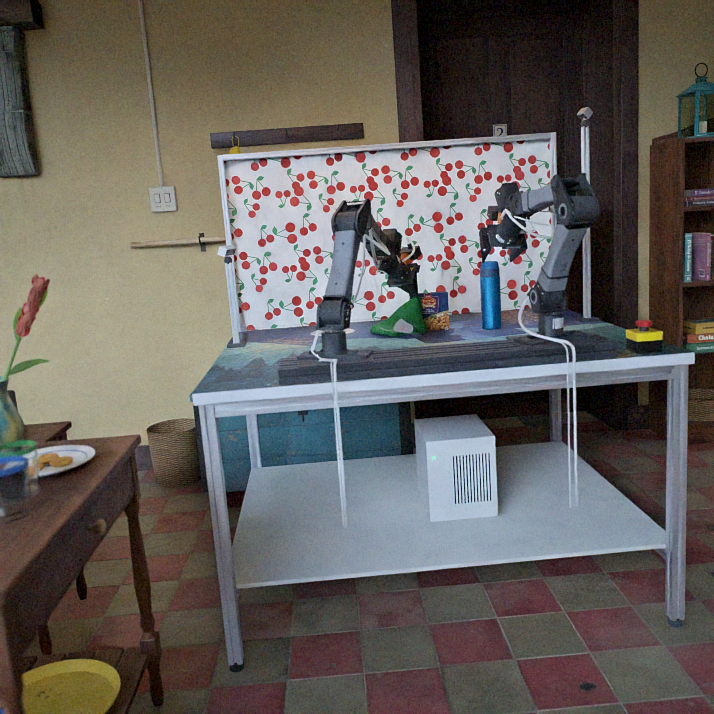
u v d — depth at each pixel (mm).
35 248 3369
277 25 3238
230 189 2656
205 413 1767
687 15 3308
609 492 2313
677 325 3259
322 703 1746
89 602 2313
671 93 3369
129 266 3404
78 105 3263
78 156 3303
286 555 2036
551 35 3657
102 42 3219
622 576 2234
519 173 2705
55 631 2155
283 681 1844
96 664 1680
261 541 2138
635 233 3465
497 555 1945
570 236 1698
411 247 2302
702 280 3255
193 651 2001
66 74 3237
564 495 2315
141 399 3527
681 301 3233
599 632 1952
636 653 1850
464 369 1783
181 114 3290
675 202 3189
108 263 3397
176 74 3257
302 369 1759
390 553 2002
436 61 3644
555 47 3657
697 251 3301
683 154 3114
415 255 2290
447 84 3667
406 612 2120
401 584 2283
